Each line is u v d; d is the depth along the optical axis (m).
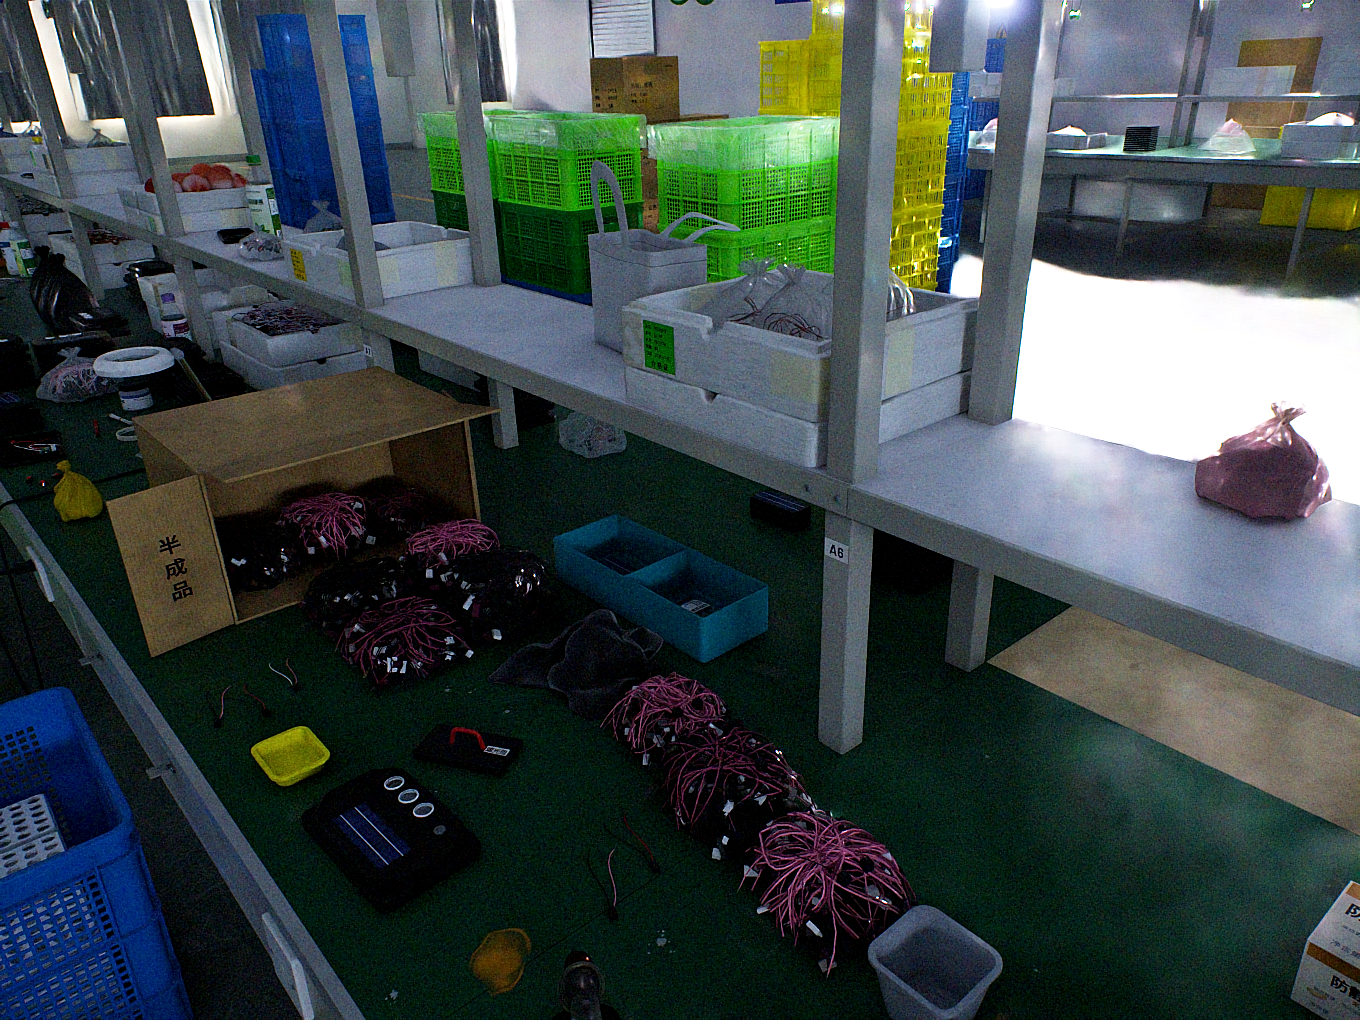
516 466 2.100
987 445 1.156
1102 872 1.030
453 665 1.411
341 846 1.051
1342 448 4.056
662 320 1.227
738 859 1.048
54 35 15.593
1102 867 1.036
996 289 1.158
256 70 7.980
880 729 1.252
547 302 1.907
